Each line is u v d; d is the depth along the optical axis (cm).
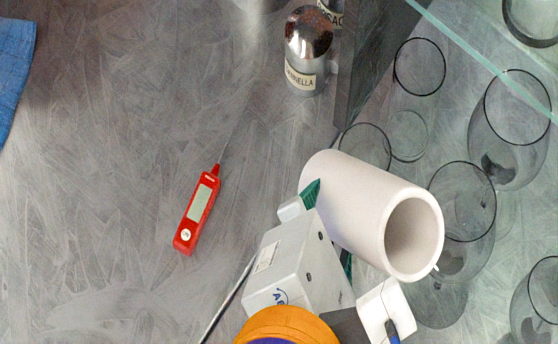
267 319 89.2
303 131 152.3
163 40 156.7
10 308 143.3
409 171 150.6
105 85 154.2
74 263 145.4
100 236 146.8
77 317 143.0
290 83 153.1
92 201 148.4
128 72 155.0
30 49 155.2
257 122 152.7
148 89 154.1
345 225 103.1
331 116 153.1
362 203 100.6
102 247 146.2
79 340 142.0
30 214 147.7
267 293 93.7
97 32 157.0
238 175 150.0
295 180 149.9
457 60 156.4
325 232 100.5
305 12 147.7
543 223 148.3
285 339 87.0
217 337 142.4
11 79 153.7
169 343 142.0
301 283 92.9
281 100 153.9
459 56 156.6
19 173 149.6
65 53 155.8
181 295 144.2
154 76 154.8
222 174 150.0
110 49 156.1
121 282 144.7
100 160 150.4
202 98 153.8
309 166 112.4
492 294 144.9
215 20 157.9
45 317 142.9
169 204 148.4
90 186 149.1
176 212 148.1
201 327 142.8
